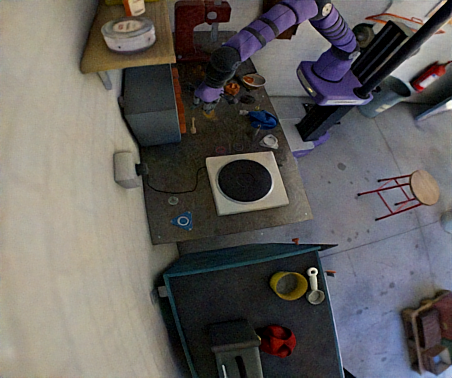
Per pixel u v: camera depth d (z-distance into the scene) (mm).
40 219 193
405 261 1662
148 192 772
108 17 367
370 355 1373
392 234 1723
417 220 1801
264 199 746
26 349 116
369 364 1346
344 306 1491
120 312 317
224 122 894
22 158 177
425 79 1650
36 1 171
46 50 211
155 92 623
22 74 172
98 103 414
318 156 1852
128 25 303
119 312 313
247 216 789
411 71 1678
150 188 777
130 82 626
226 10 719
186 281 586
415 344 1337
